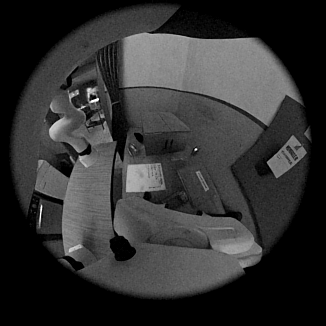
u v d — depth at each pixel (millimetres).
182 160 413
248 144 137
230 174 219
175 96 540
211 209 212
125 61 217
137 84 397
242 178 149
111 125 557
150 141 335
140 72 323
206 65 166
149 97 511
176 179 328
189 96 421
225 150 250
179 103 583
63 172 622
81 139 271
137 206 83
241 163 161
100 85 291
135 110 574
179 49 179
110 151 499
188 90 407
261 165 80
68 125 163
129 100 486
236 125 176
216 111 257
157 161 393
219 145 284
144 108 582
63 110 102
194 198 243
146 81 394
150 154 407
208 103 288
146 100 527
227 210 184
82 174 314
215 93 220
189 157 434
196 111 403
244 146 154
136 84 395
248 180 122
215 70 144
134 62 244
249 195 101
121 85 365
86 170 344
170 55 229
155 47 164
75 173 297
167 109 636
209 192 258
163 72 352
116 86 322
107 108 464
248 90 71
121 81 339
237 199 154
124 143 737
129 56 192
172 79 408
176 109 650
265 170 64
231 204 175
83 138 288
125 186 277
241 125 153
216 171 307
